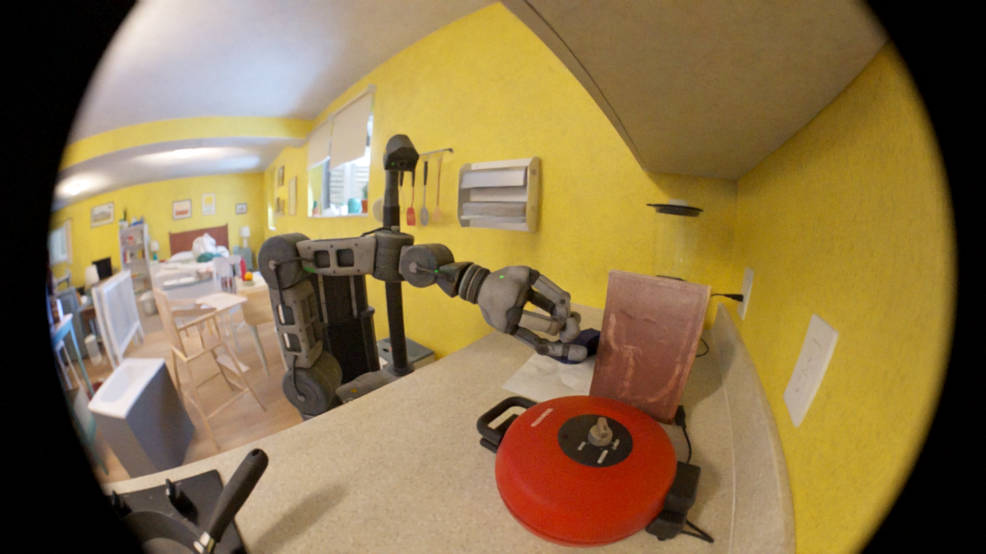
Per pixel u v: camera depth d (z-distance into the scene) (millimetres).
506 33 962
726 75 173
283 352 418
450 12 1017
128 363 454
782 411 196
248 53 839
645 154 584
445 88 1209
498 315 380
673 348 356
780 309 285
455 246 1320
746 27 93
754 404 265
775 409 217
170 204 2754
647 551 162
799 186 230
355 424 357
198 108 1109
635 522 165
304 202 2645
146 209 2192
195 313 840
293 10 672
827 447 83
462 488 272
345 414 375
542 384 510
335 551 147
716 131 329
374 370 822
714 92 217
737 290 566
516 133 1038
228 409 1113
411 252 412
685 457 290
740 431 277
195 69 644
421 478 280
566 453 240
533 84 952
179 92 730
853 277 109
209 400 1095
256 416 1171
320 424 337
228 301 1148
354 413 382
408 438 349
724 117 270
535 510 190
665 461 216
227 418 1036
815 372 147
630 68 223
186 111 1027
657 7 118
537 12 158
